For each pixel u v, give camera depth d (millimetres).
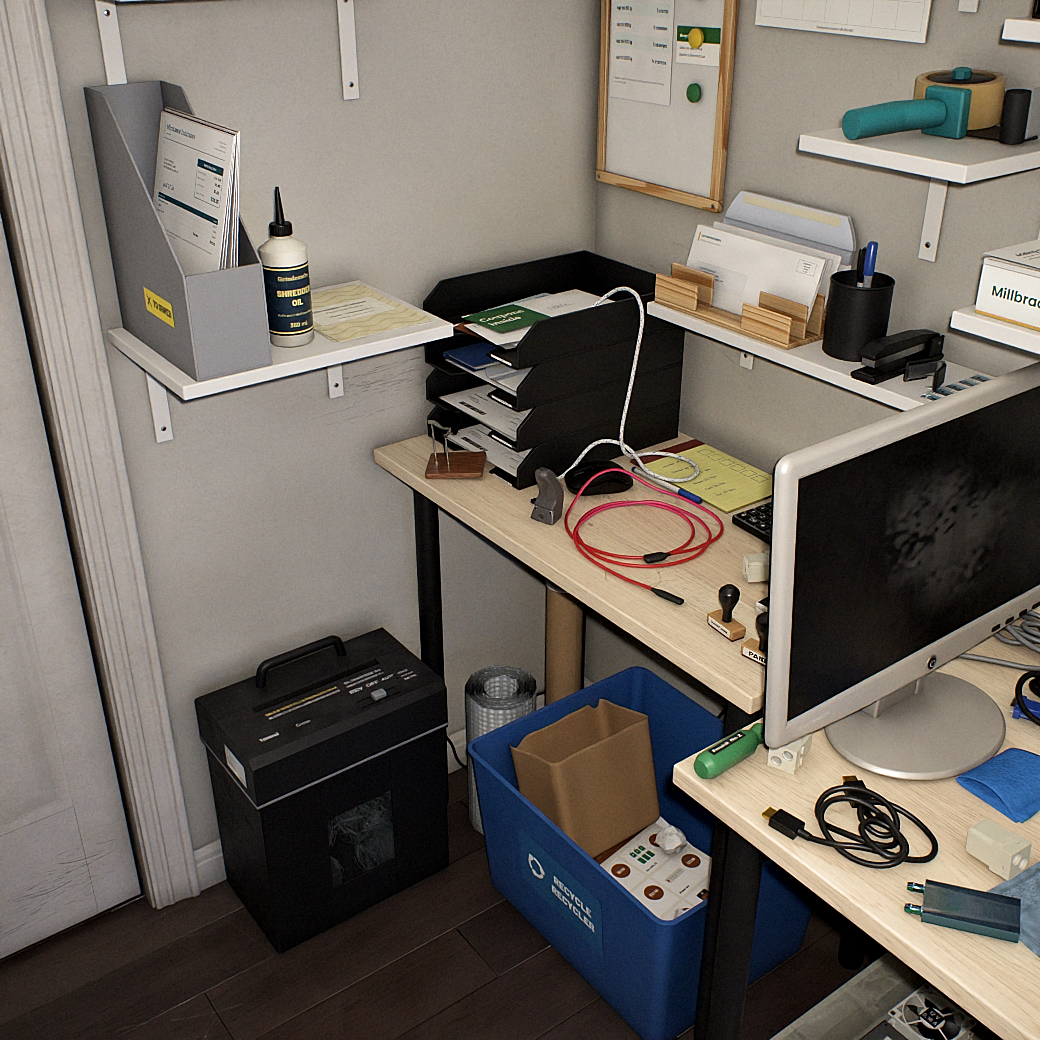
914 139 1312
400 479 1879
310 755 1803
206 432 1745
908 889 1070
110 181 1473
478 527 1721
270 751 1767
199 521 1795
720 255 1710
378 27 1665
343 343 1548
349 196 1739
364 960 1931
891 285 1506
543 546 1640
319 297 1715
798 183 1664
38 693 1783
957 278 1503
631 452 1845
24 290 1532
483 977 1901
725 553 1623
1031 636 1411
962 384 1470
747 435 1889
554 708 2045
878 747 1235
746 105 1700
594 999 1863
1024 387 1189
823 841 1118
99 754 1882
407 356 1910
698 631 1452
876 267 1598
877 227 1578
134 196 1418
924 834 1140
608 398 1833
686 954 1688
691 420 1987
